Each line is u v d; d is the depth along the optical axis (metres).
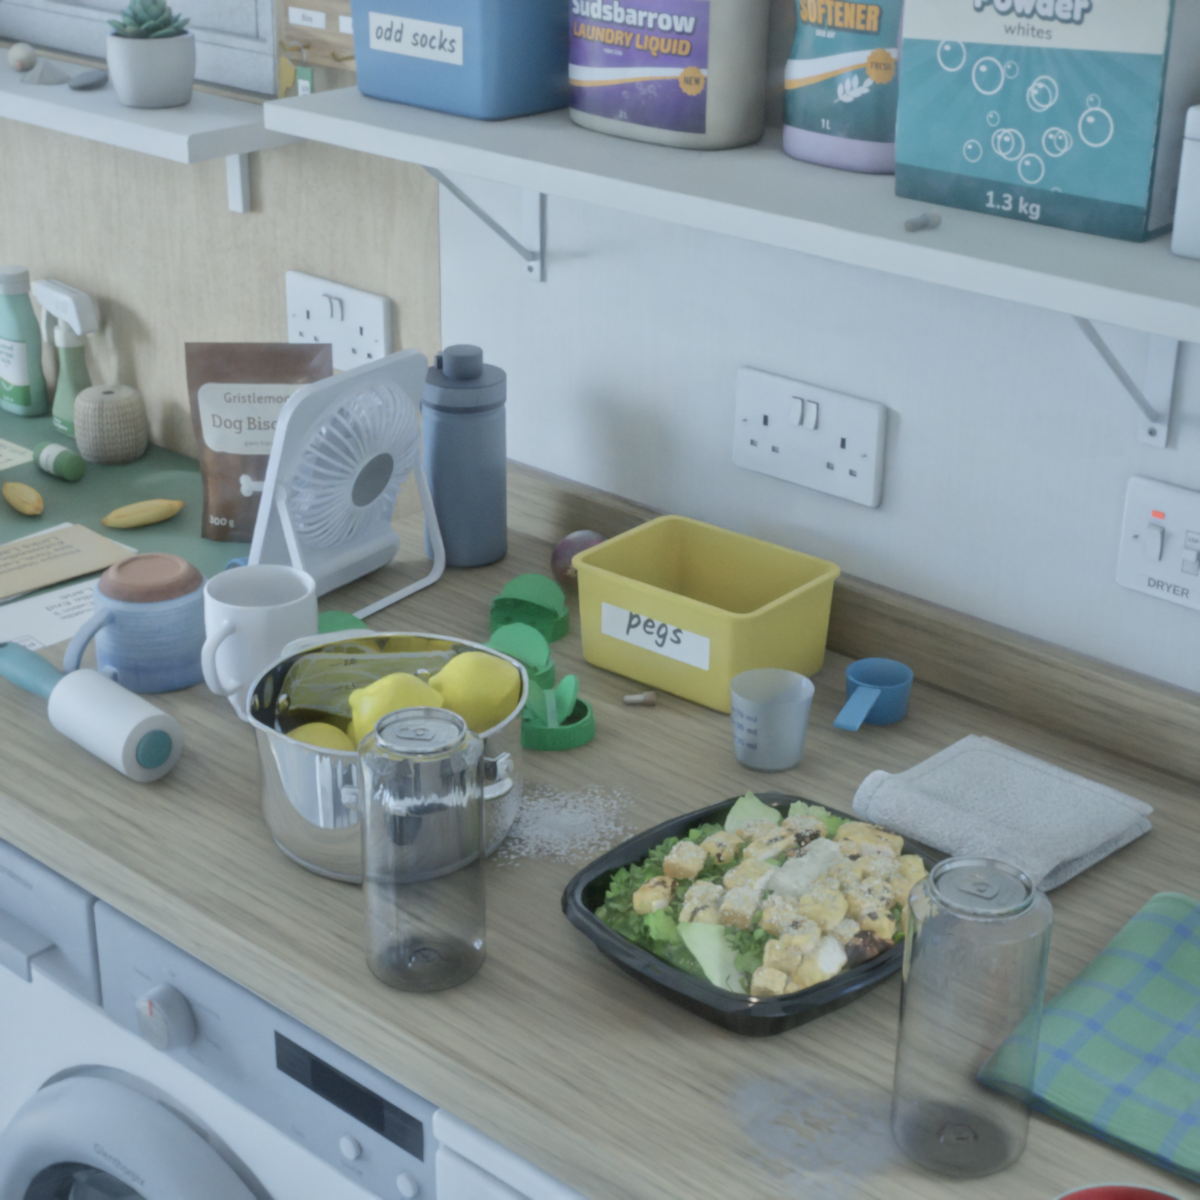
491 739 1.411
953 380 1.632
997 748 1.568
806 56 1.532
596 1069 1.248
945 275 1.343
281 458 1.727
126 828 1.493
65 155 2.339
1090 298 1.278
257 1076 1.476
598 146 1.603
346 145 1.688
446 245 1.969
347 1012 1.314
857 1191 1.153
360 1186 1.437
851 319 1.680
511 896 1.419
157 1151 1.541
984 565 1.663
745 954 1.281
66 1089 1.630
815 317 1.704
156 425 2.372
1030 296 1.306
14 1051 1.732
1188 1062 1.245
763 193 1.473
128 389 2.323
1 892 1.657
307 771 1.394
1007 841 1.426
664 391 1.838
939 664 1.698
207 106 2.073
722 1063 1.255
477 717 1.459
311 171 2.068
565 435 1.936
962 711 1.672
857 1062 1.257
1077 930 1.389
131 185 2.273
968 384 1.624
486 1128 1.250
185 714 1.652
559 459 1.951
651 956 1.281
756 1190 1.152
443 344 2.012
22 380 2.433
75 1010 1.639
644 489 1.889
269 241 2.143
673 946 1.303
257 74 2.126
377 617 1.819
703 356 1.796
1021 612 1.652
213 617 1.597
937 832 1.452
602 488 1.924
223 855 1.462
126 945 1.547
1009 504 1.630
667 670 1.680
